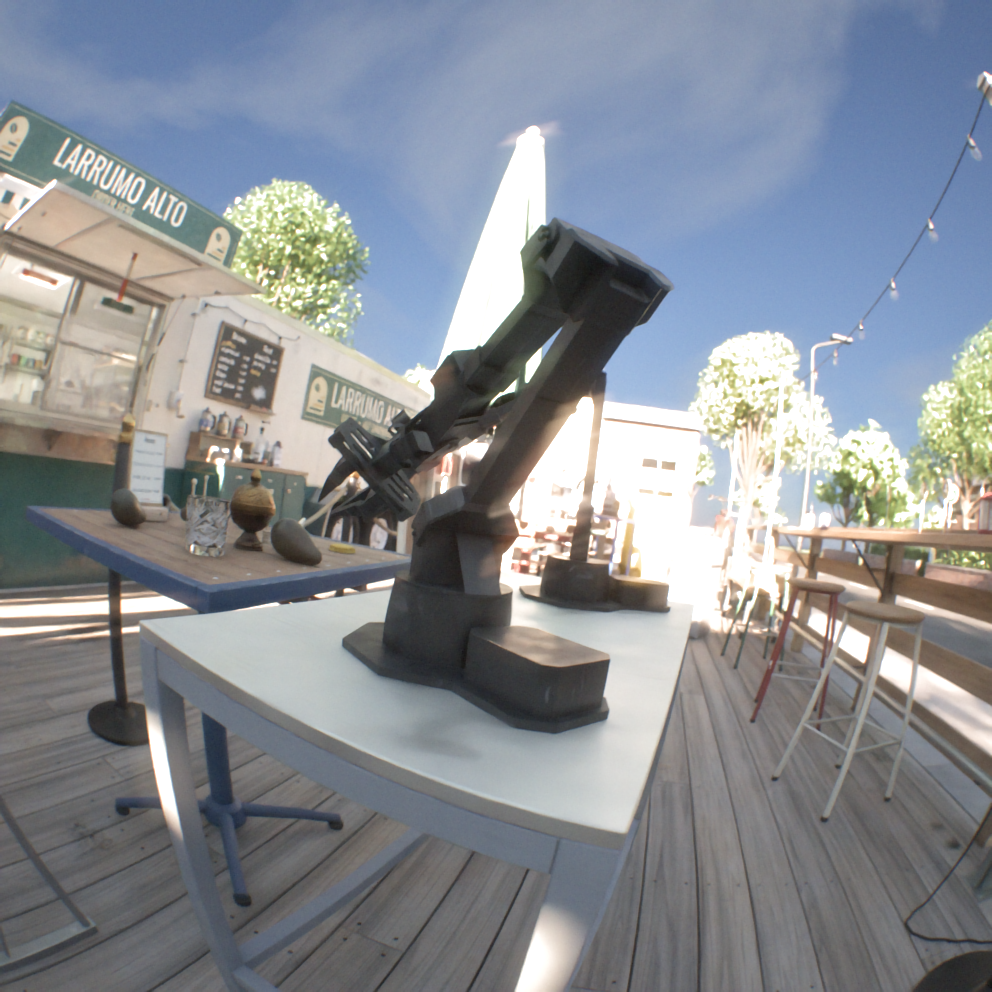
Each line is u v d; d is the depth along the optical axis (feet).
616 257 1.174
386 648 1.680
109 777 2.942
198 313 9.639
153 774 3.346
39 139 3.651
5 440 5.169
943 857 2.669
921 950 1.522
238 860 2.553
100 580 8.063
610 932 2.699
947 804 3.680
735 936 2.491
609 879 0.808
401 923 2.586
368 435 2.226
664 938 2.588
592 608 3.105
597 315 1.212
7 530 5.546
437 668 1.571
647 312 1.313
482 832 0.908
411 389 21.353
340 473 2.158
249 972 1.377
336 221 37.787
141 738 3.732
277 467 13.134
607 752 1.169
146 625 1.341
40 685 3.673
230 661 1.292
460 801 0.921
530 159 6.074
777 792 4.920
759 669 10.745
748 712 7.855
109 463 8.112
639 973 2.206
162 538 2.571
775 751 6.165
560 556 3.406
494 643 1.425
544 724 1.260
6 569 5.516
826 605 10.977
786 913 2.652
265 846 3.039
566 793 0.947
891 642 7.029
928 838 3.132
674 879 3.386
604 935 2.664
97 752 3.191
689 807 4.707
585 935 0.807
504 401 6.897
